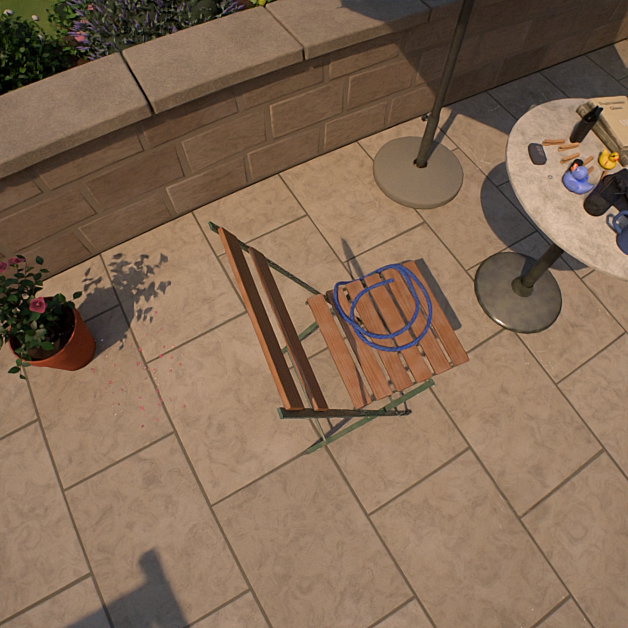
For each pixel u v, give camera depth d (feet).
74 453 4.780
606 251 3.331
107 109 4.302
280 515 4.589
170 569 4.315
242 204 6.338
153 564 4.328
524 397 5.219
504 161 6.880
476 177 6.704
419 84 6.550
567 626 4.155
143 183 5.351
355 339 3.888
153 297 5.657
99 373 5.195
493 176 6.728
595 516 4.628
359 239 6.127
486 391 5.241
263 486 4.712
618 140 3.690
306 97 5.608
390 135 7.031
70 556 4.319
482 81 7.334
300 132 6.126
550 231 3.395
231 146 5.650
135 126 4.620
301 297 5.716
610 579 4.347
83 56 7.313
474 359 5.414
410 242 6.134
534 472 4.838
